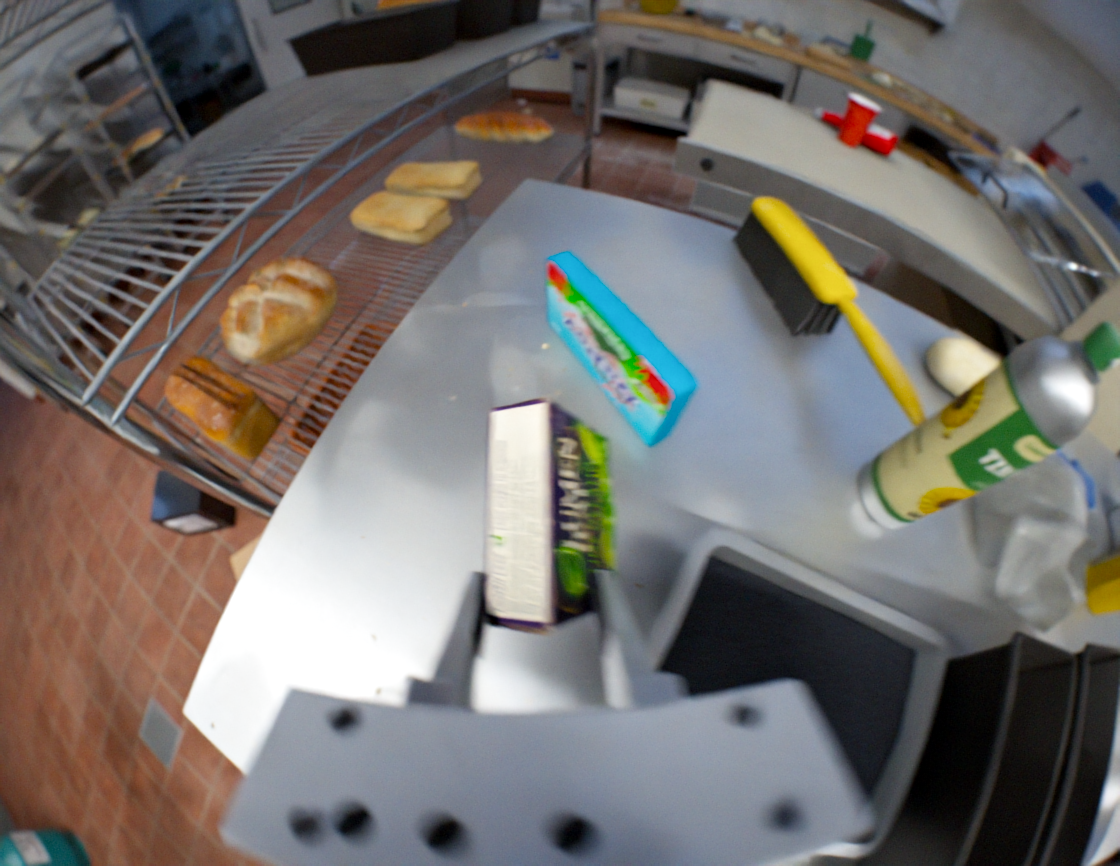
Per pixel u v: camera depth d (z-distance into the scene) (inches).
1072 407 3.72
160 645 35.82
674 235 16.45
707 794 2.20
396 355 13.37
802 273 12.38
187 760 28.83
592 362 12.20
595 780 2.42
